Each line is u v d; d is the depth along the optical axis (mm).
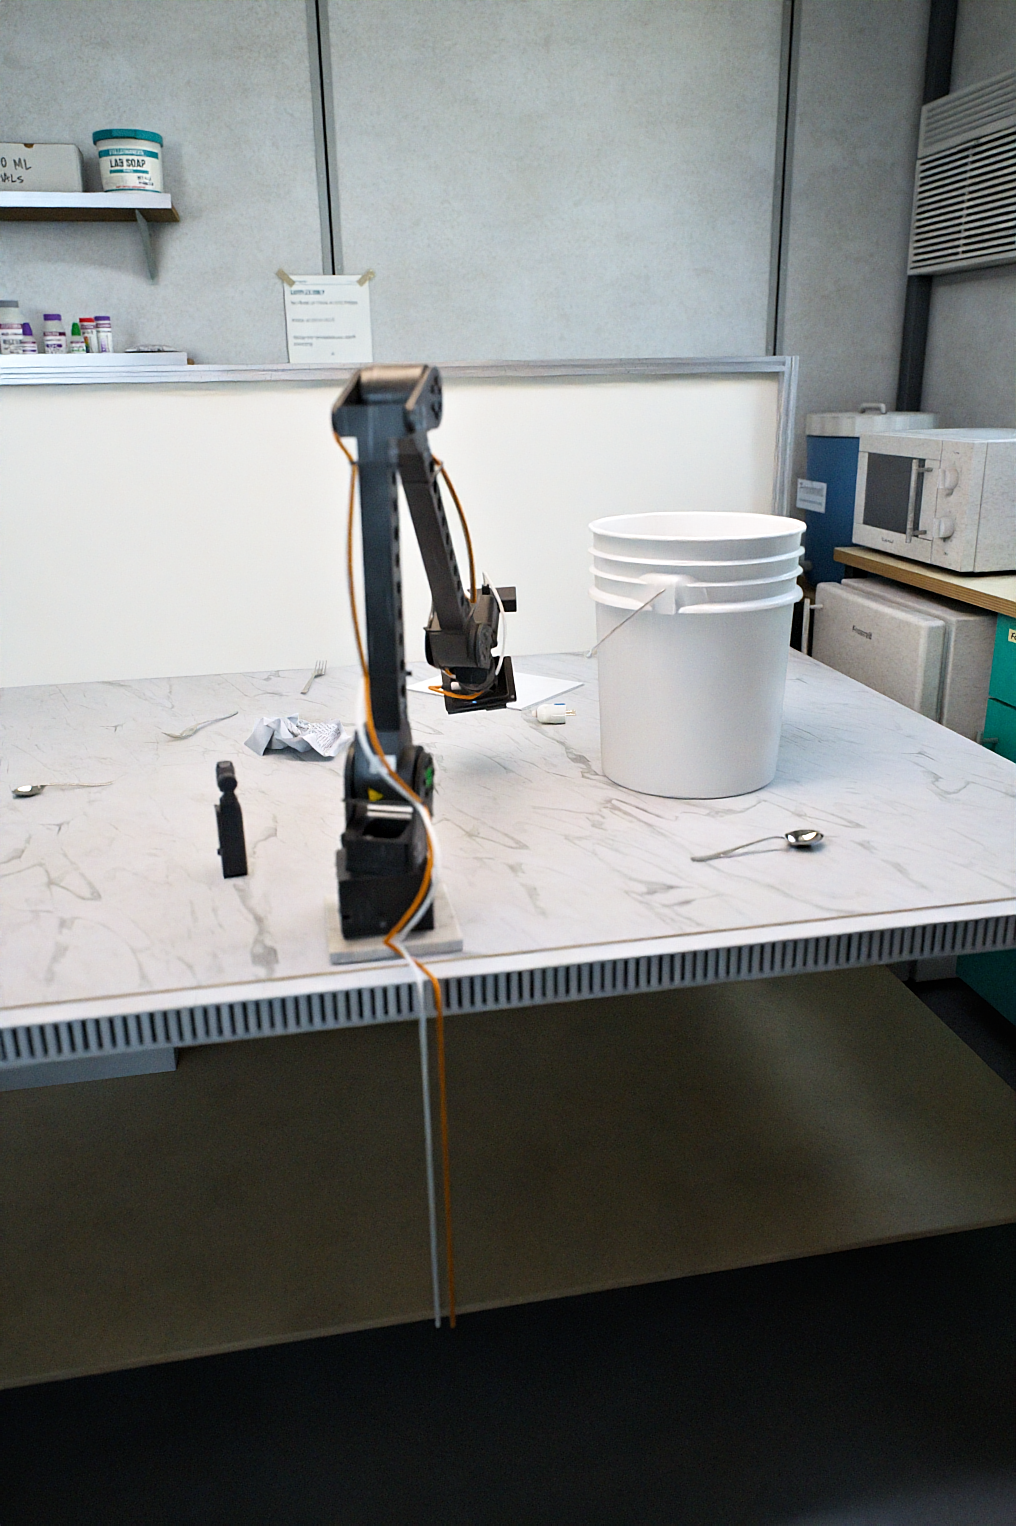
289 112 2770
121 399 2129
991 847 1409
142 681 2276
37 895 1323
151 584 2242
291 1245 1467
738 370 2304
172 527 2217
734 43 2920
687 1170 1593
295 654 2339
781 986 2068
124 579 2229
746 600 1492
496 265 2971
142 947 1196
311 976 1138
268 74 2737
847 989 2054
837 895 1287
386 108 2809
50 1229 1503
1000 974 2212
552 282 3012
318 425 2210
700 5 2877
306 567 2289
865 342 3229
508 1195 1550
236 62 2716
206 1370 1563
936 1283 1689
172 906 1289
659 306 3085
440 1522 1349
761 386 2354
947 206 2938
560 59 2852
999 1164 1593
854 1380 1529
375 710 1172
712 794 1582
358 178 2845
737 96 2961
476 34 2798
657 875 1347
